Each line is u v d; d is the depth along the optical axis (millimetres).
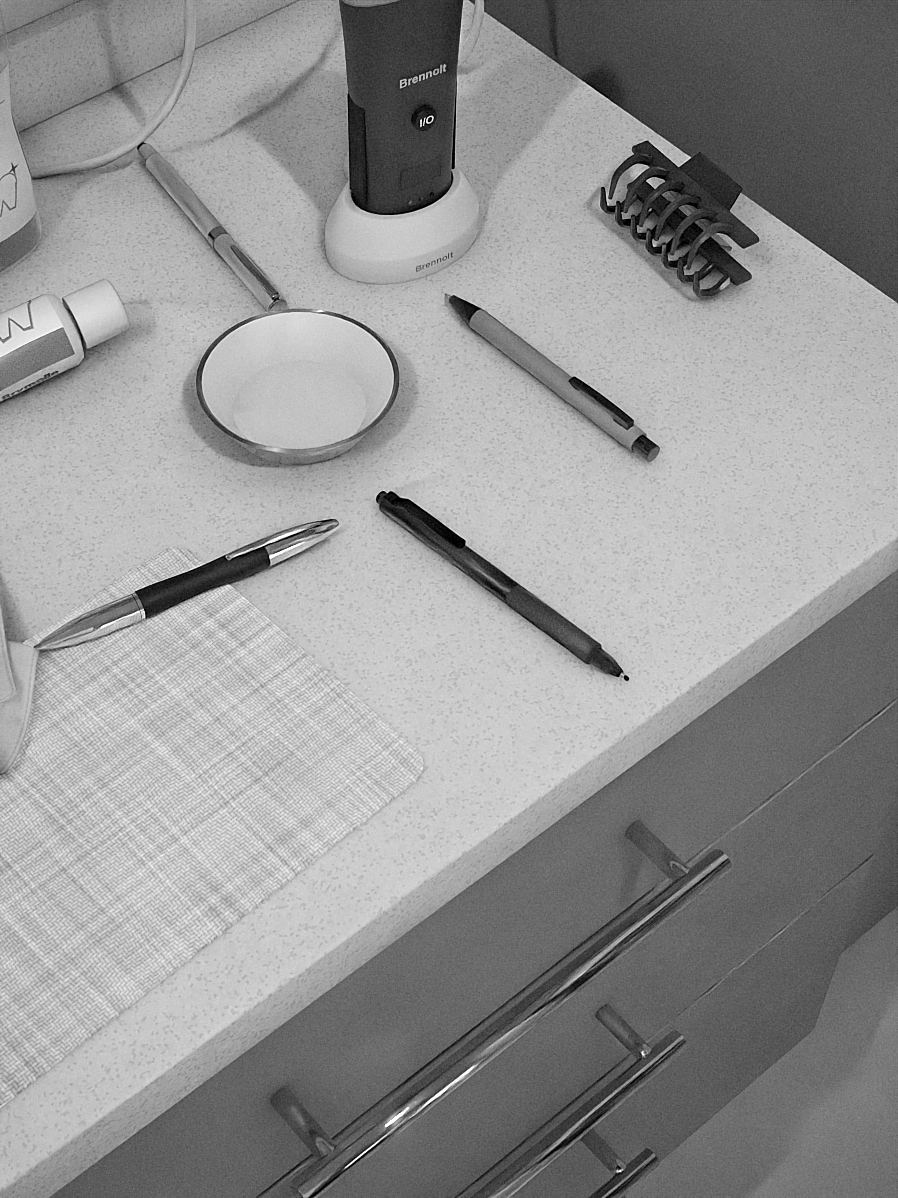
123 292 955
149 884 752
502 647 827
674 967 1084
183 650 821
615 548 861
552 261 975
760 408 915
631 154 1027
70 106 1039
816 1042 1658
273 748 792
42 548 855
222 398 899
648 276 969
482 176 1014
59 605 836
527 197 1004
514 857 835
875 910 1603
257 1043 776
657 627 835
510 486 883
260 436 893
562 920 921
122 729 796
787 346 941
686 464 893
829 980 1339
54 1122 694
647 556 859
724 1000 1194
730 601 844
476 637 830
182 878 754
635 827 902
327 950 738
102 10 1014
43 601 838
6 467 884
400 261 952
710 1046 1238
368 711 804
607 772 813
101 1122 698
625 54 1115
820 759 1033
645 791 890
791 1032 1358
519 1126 1074
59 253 972
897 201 1007
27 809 772
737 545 864
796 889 1150
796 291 965
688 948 1080
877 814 1167
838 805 1102
